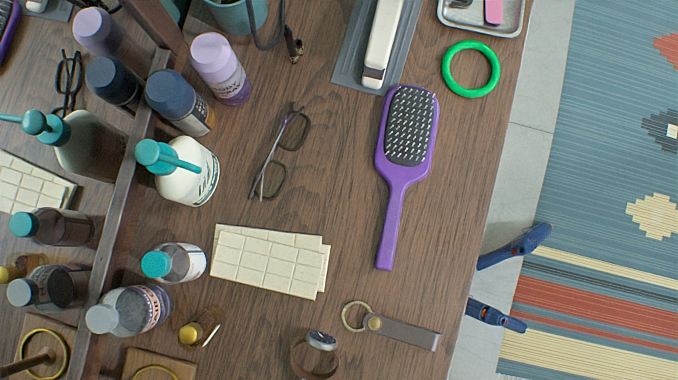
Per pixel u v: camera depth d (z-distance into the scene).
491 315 1.292
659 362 1.413
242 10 0.660
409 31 0.736
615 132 1.475
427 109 0.710
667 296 1.431
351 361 0.697
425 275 0.708
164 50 0.639
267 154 0.723
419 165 0.708
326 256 0.704
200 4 0.743
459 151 0.724
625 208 1.454
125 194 0.623
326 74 0.733
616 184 1.461
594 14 1.508
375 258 0.710
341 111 0.729
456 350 1.422
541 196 1.460
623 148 1.470
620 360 1.414
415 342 0.682
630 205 1.455
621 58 1.496
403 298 0.705
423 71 0.734
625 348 1.417
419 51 0.737
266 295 0.705
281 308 0.704
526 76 1.493
